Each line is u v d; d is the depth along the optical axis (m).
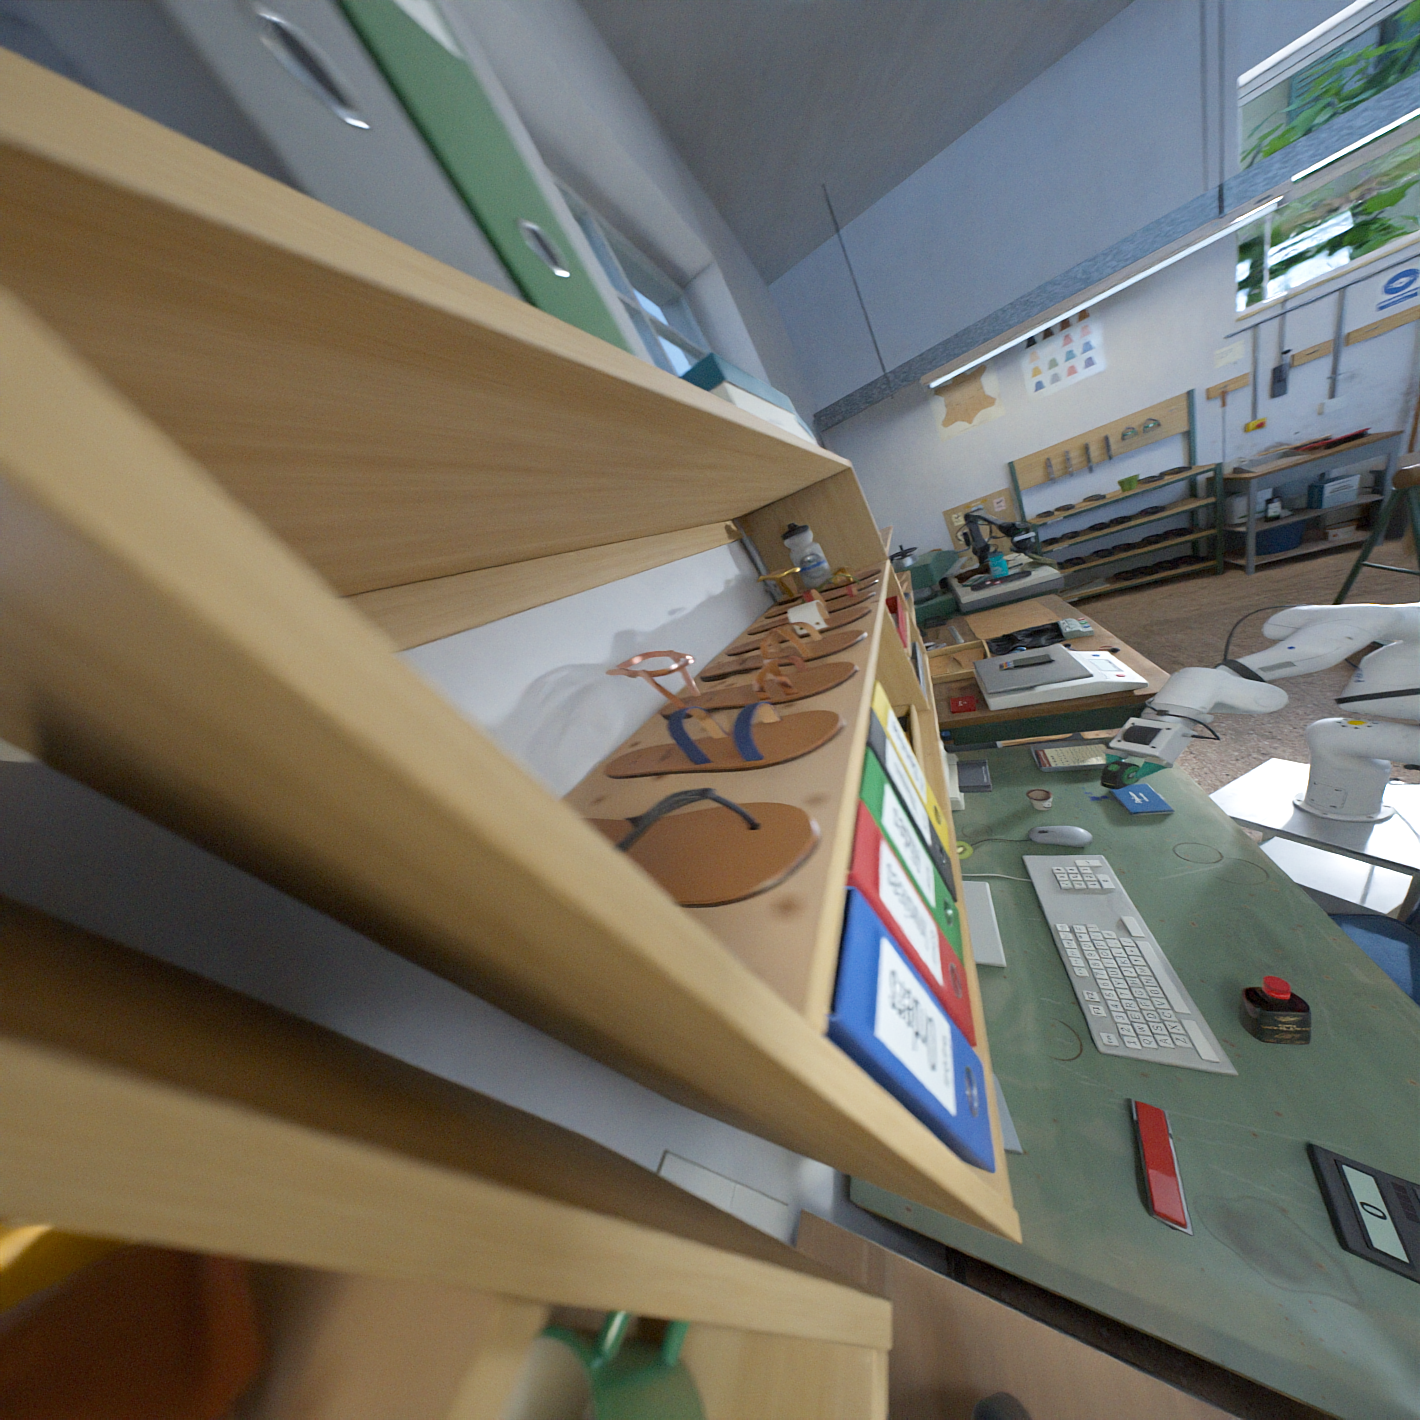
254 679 0.060
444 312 0.107
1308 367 2.610
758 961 0.174
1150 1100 0.572
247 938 0.237
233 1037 0.122
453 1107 0.180
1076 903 0.826
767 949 0.177
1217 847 0.831
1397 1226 0.427
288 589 0.062
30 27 0.087
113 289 0.074
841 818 0.236
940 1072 0.257
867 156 2.317
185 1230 0.068
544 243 0.176
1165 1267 0.461
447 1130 0.132
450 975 0.267
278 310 0.089
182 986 0.165
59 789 0.203
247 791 0.108
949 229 2.689
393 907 0.158
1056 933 0.791
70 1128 0.063
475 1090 0.293
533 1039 0.342
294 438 0.129
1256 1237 0.457
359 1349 0.101
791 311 3.165
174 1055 0.085
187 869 0.227
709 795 0.237
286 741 0.073
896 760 0.439
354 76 0.113
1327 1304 0.412
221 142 0.090
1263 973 0.643
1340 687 1.818
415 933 0.187
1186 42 2.089
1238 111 2.161
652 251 1.647
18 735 0.166
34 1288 0.120
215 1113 0.073
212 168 0.072
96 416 0.052
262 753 0.082
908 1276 0.439
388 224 0.107
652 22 1.401
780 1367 0.211
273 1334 0.110
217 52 0.085
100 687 0.087
